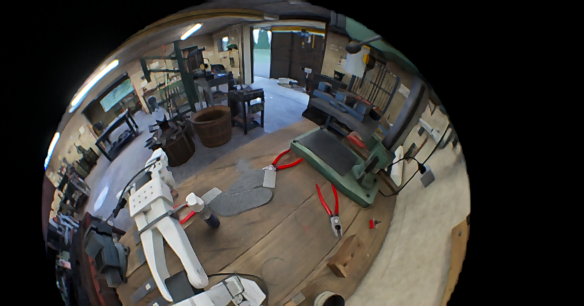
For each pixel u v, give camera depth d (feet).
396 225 1.060
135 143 6.799
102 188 5.203
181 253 0.361
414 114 0.280
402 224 0.935
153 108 4.291
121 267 0.938
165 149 4.322
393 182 1.504
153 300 0.898
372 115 4.353
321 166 1.413
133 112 12.077
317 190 1.380
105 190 5.093
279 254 1.139
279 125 6.467
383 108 3.441
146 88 6.607
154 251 0.360
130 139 7.302
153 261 0.343
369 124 0.854
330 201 1.346
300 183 1.438
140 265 1.047
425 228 0.487
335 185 1.402
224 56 7.749
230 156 1.609
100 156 7.438
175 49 1.986
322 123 6.642
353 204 1.330
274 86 10.160
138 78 4.974
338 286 0.984
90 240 0.606
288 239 1.192
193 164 5.332
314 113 6.828
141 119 9.084
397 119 0.508
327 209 1.272
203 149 5.708
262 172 1.422
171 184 0.680
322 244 1.162
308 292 0.940
